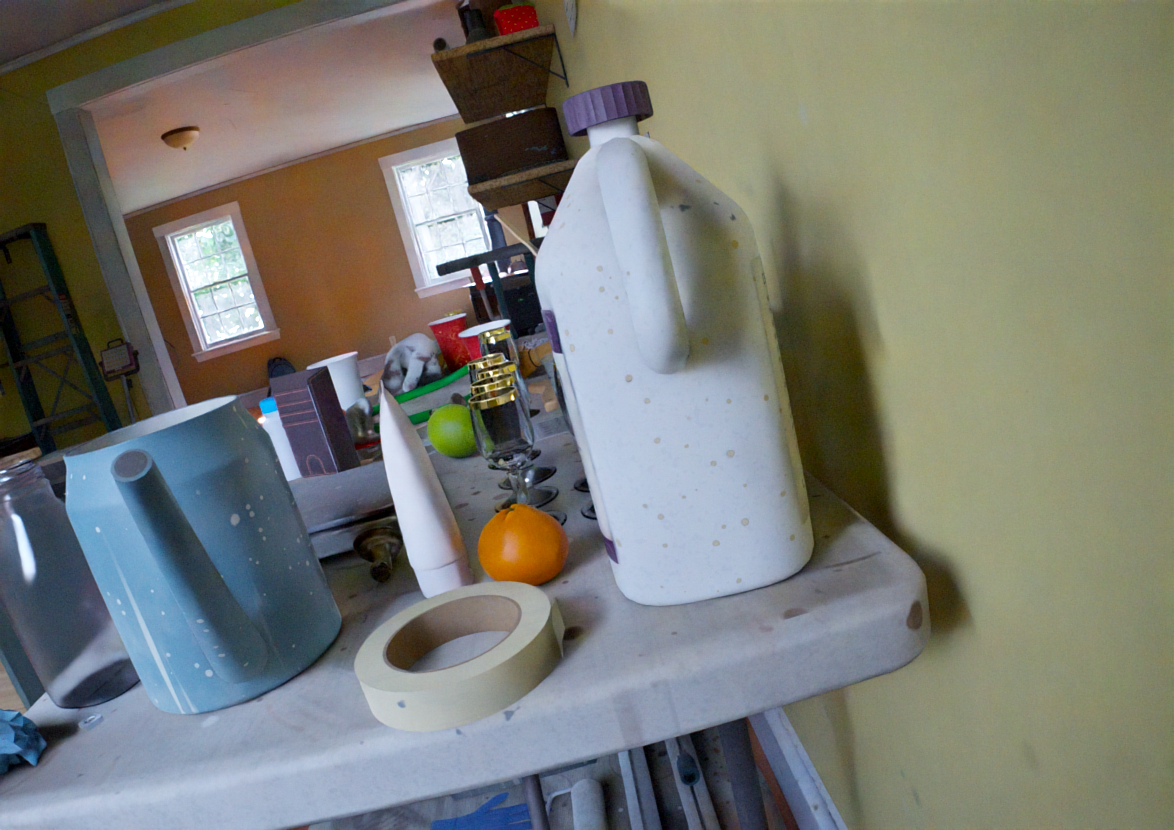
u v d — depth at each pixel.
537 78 2.198
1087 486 0.290
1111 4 0.205
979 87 0.289
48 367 3.480
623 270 0.334
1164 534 0.249
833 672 0.380
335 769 0.369
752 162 0.610
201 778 0.371
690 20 0.659
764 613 0.399
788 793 1.158
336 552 0.637
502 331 1.039
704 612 0.416
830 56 0.413
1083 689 0.322
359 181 8.086
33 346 3.411
